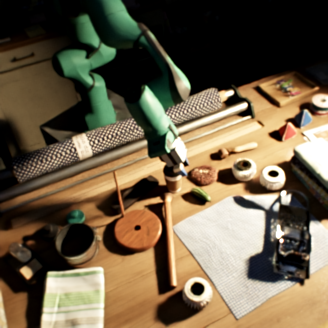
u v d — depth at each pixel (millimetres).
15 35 2238
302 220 1227
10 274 1181
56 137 1747
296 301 1070
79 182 1401
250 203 1302
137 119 1113
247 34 3776
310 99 1652
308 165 1291
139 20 2426
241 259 1166
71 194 1380
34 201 1369
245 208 1291
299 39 3656
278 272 1112
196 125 1515
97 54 1514
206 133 1533
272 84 1732
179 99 1163
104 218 1300
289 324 1030
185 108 1483
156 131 1128
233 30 3845
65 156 1368
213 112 1547
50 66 2363
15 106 2433
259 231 1228
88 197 1361
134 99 1084
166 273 1151
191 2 2989
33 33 2238
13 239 1266
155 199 1341
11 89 2352
